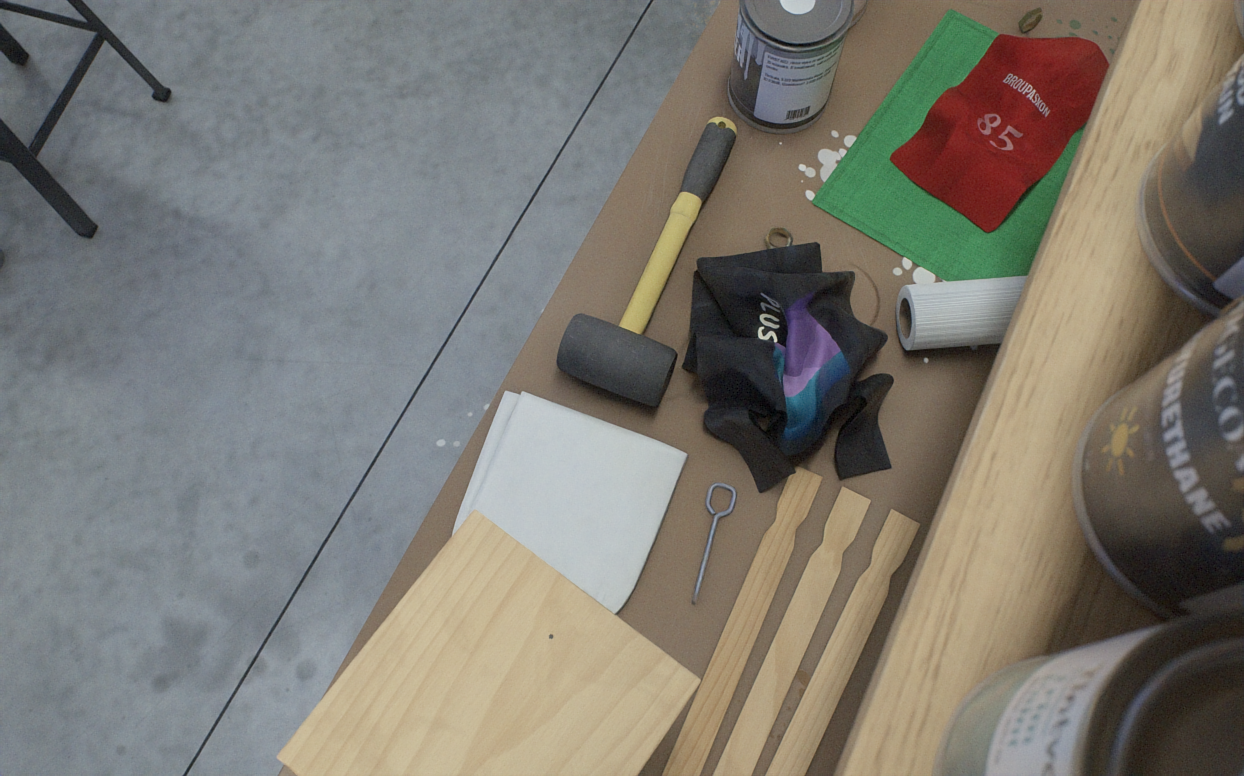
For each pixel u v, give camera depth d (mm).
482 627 599
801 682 798
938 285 864
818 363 861
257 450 1796
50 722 1631
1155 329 413
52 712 1637
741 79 945
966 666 365
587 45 2112
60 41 2119
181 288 1911
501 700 584
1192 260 402
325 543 1747
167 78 2084
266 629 1684
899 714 359
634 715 581
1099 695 243
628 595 818
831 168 969
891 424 876
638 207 955
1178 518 323
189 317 1889
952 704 361
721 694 793
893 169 967
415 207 1973
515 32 2125
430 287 1911
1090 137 447
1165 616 369
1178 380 320
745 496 854
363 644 810
